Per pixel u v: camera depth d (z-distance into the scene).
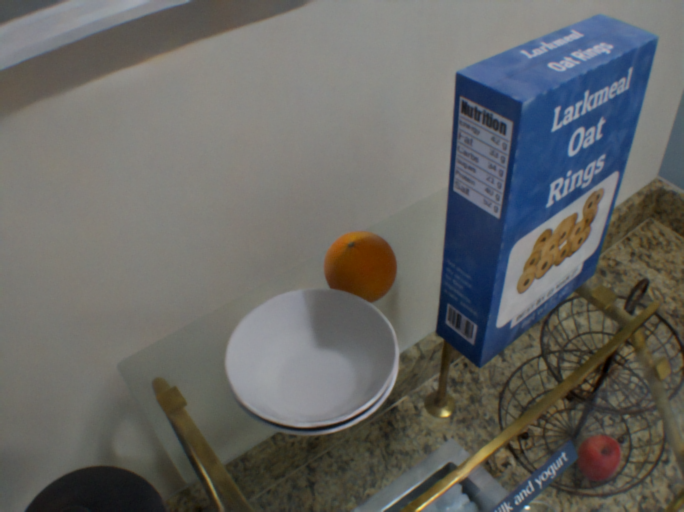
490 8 0.734
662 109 1.235
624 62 0.441
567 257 0.574
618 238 1.396
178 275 0.675
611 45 0.442
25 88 0.455
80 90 0.487
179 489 0.913
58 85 0.472
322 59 0.628
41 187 0.514
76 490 0.440
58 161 0.511
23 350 0.596
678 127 1.308
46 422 0.669
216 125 0.596
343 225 0.801
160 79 0.529
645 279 0.761
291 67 0.610
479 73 0.409
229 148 0.622
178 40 0.518
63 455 0.716
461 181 0.468
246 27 0.552
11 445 0.653
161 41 0.508
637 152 1.269
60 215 0.542
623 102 0.476
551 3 0.801
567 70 0.411
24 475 0.691
